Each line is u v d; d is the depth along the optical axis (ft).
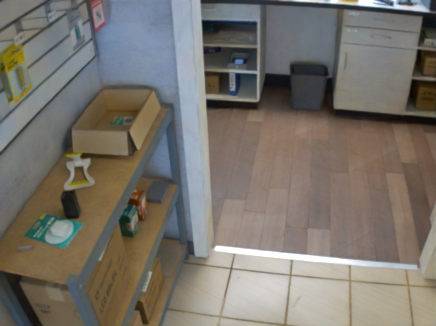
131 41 5.474
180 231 7.152
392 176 9.129
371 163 9.529
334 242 7.726
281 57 12.149
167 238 7.552
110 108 5.777
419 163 9.451
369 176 9.169
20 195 4.283
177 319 6.603
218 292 6.991
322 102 11.342
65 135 5.097
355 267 7.233
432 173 9.142
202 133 6.219
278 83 12.562
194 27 5.229
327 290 6.894
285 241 7.816
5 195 4.030
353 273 7.133
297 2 9.432
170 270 6.895
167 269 6.913
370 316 6.427
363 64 10.071
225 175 9.417
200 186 6.634
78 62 5.094
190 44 5.293
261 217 8.342
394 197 8.590
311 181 9.128
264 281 7.124
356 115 11.135
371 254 7.437
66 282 3.532
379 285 6.888
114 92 5.617
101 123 5.539
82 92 5.404
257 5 9.762
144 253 5.489
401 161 9.540
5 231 4.062
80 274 3.595
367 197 8.639
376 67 10.040
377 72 10.109
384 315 6.415
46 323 4.473
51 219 4.154
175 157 6.255
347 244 7.666
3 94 3.767
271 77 12.494
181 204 6.808
